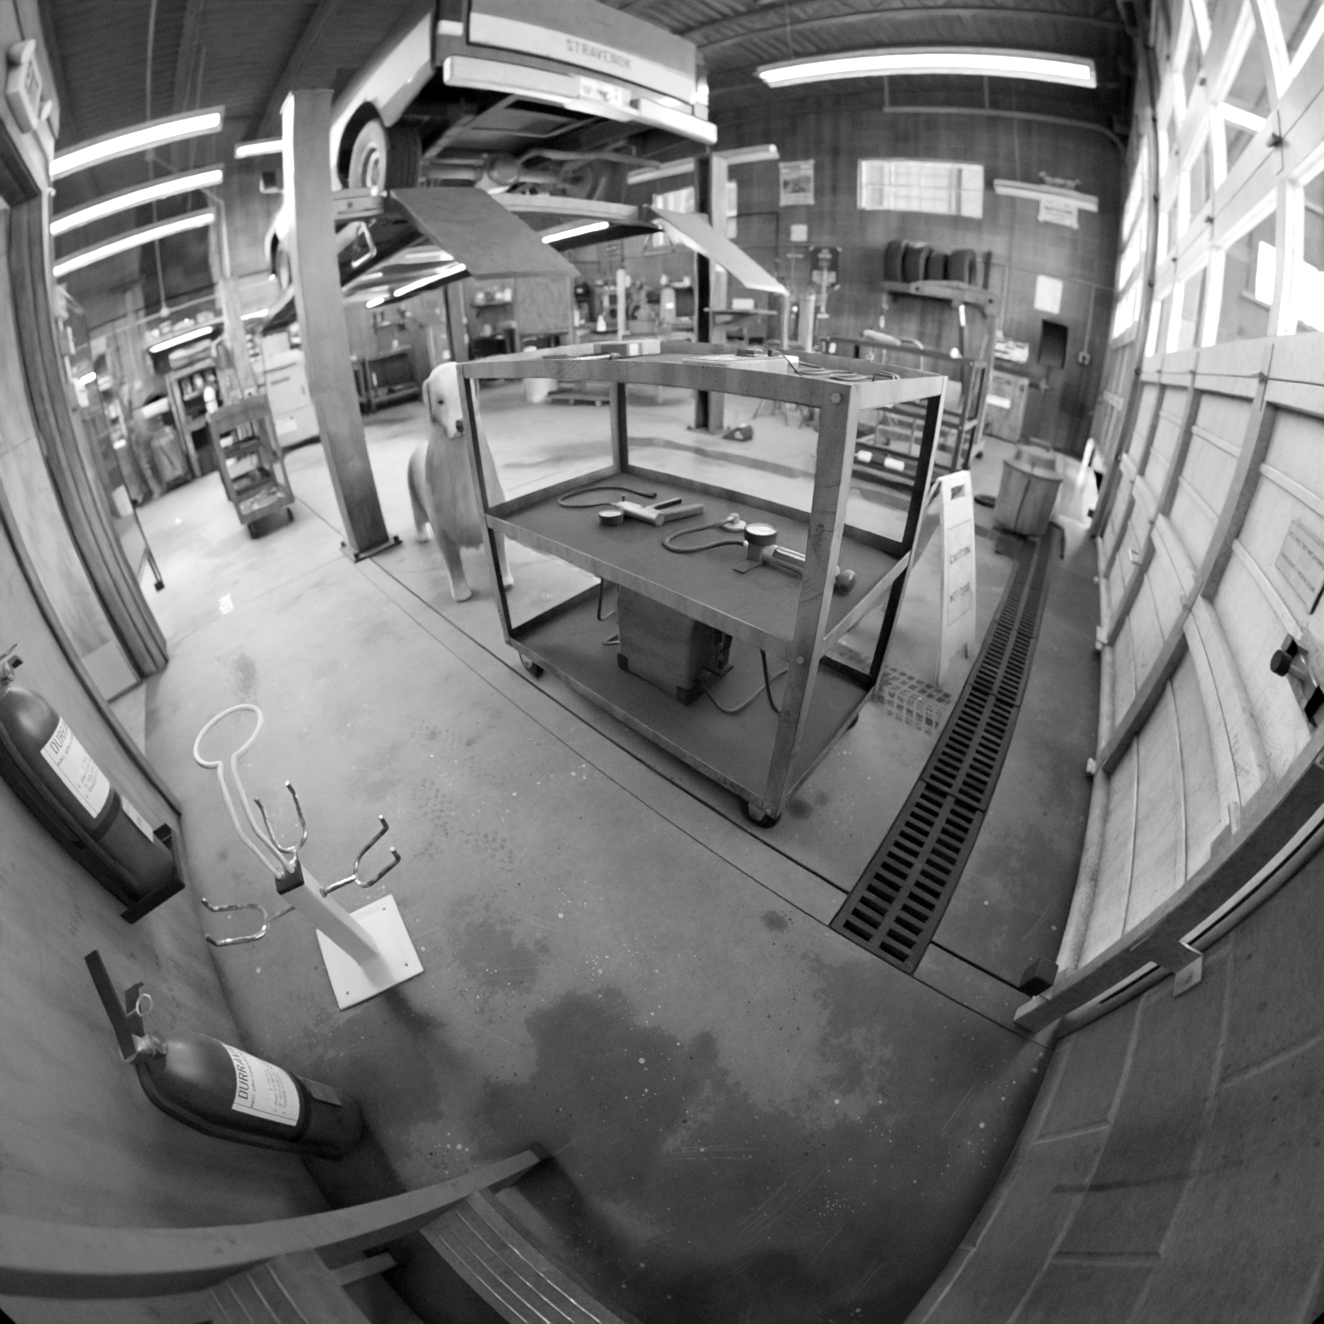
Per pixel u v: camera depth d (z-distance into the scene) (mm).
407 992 758
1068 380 4371
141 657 1469
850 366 912
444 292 5483
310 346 1650
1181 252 942
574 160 2504
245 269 4343
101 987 258
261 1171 336
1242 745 418
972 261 4208
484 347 7979
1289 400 362
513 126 2168
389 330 6553
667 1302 338
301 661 1592
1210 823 465
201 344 4164
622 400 1374
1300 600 361
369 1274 253
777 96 4368
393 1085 607
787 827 1082
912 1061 644
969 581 1435
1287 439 409
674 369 640
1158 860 583
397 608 1864
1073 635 1661
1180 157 693
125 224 2560
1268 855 275
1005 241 3973
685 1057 694
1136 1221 138
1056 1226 231
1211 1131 149
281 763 1202
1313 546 328
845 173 4675
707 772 1040
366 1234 168
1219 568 671
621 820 1109
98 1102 173
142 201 1613
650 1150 560
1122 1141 262
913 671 1510
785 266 6029
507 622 1417
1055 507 2958
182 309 3927
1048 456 2145
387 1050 658
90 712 708
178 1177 193
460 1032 710
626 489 1365
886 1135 543
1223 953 318
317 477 3758
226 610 1922
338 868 962
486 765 1236
